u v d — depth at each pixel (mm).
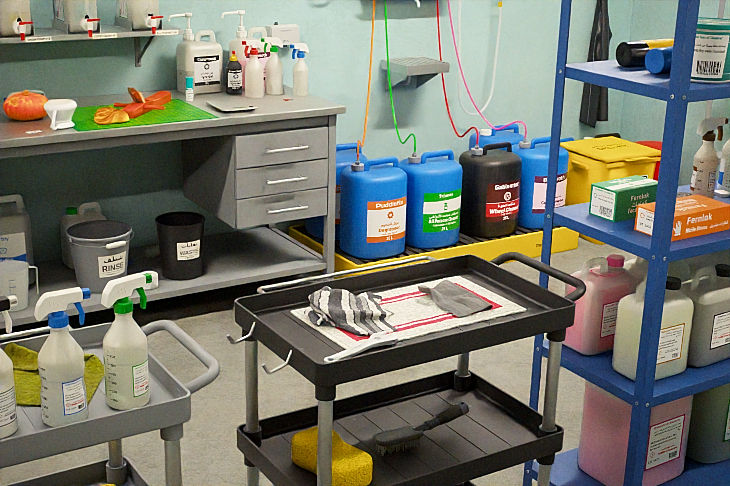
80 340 2391
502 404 2912
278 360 4372
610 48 6520
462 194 5545
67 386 2024
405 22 5688
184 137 4474
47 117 4437
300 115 4693
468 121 6101
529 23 6133
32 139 4103
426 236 5300
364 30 5569
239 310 2543
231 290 5106
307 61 5444
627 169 5785
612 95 6640
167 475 2144
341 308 2565
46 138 4130
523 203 5654
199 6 5056
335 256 5221
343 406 2845
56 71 4788
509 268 5491
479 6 5913
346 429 2770
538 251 5665
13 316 4332
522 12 6084
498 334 2478
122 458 2490
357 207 5094
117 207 5125
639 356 2886
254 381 2617
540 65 6265
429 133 5980
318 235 5439
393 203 5109
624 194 3006
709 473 3367
